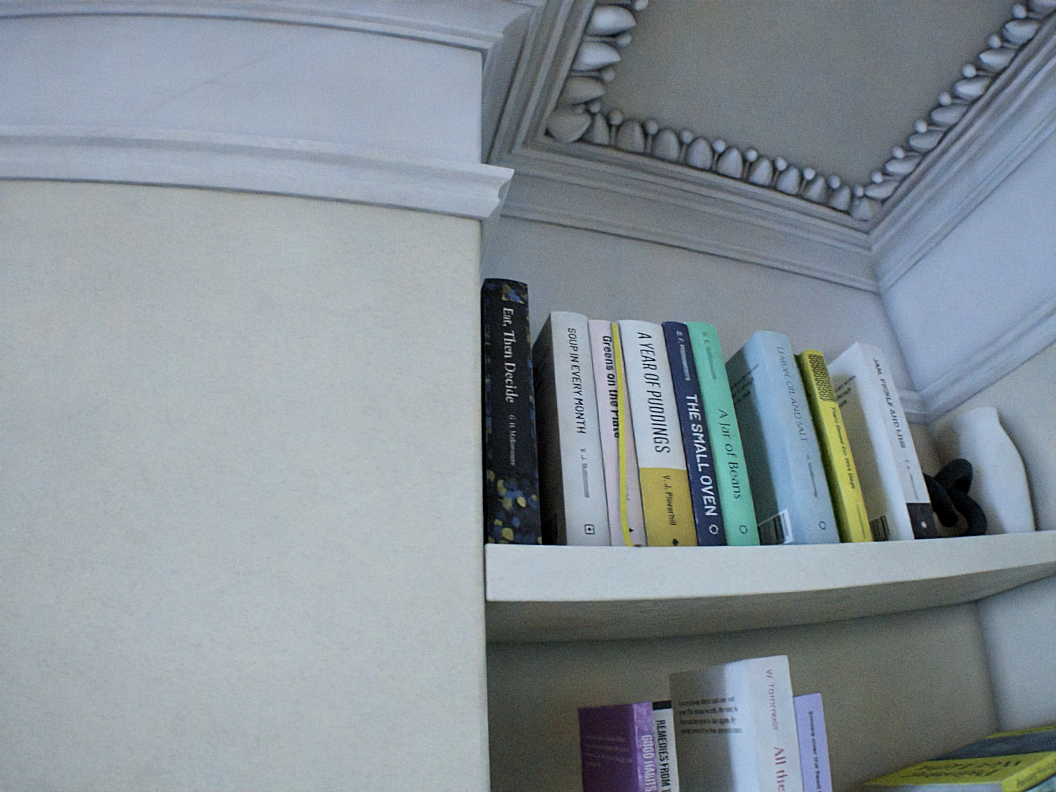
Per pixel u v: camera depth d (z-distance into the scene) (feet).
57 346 1.351
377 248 1.765
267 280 1.615
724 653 2.506
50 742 0.961
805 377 2.212
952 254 3.417
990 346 3.040
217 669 1.149
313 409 1.484
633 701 2.312
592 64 2.654
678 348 2.075
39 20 1.885
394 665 1.261
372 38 2.272
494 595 1.402
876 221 3.669
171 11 2.043
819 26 2.485
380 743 1.175
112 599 1.142
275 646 1.208
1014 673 2.669
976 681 2.778
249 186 1.723
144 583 1.180
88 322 1.406
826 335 3.651
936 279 3.552
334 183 1.786
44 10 1.882
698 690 1.897
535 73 2.717
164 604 1.175
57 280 1.429
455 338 1.692
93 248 1.504
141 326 1.447
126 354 1.401
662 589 1.520
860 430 2.346
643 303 3.313
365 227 1.790
